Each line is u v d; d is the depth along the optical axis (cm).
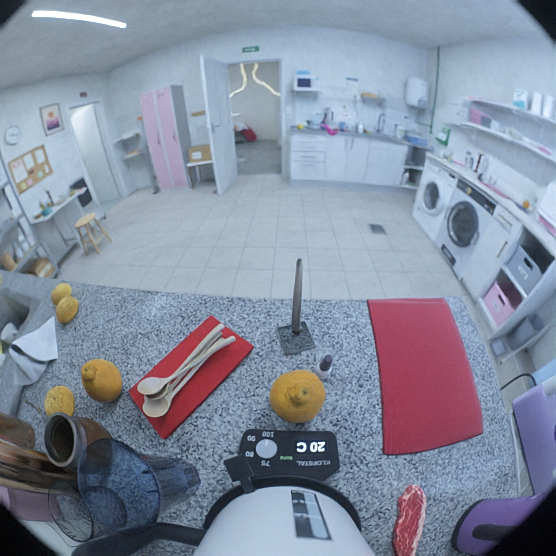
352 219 233.6
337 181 296.9
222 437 21.3
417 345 28.8
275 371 28.7
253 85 555.0
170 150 281.8
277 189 304.6
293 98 257.5
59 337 30.4
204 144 303.4
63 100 143.5
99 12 47.6
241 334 33.7
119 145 298.2
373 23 128.9
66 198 181.9
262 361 30.0
